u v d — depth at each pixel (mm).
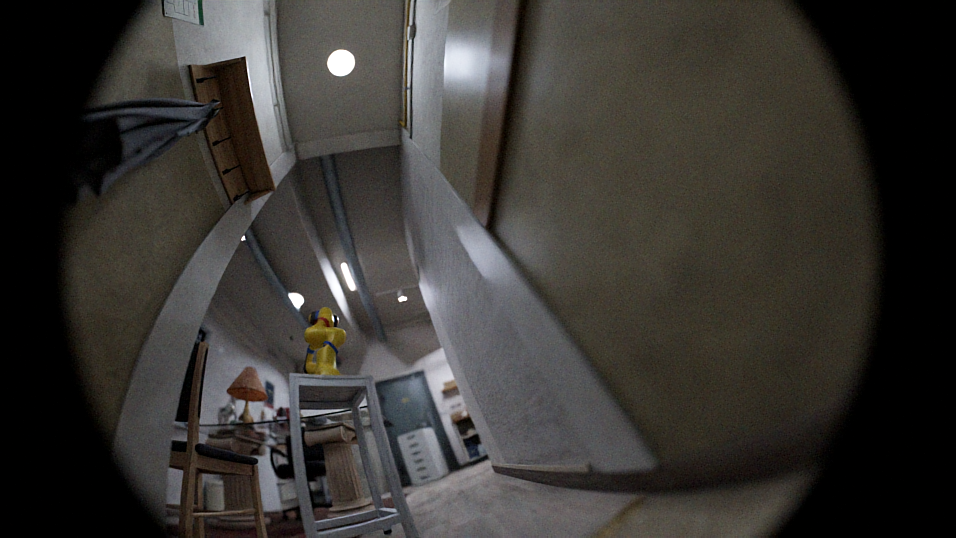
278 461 1585
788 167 85
